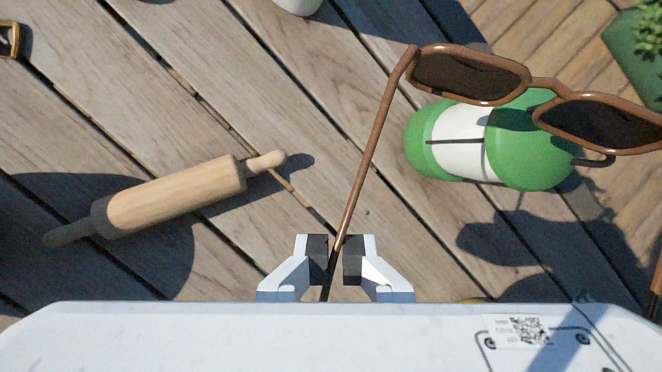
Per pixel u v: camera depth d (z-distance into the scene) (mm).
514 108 249
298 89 366
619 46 1347
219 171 315
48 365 86
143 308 102
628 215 1524
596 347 91
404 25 389
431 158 354
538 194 463
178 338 93
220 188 317
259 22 348
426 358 88
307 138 373
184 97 338
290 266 130
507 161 253
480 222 443
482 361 87
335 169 385
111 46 317
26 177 310
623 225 1523
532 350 90
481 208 441
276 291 118
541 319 98
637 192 1526
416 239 421
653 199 1554
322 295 151
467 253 443
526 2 1276
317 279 143
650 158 1523
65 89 311
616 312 101
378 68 386
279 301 114
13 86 301
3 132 303
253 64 351
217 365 86
